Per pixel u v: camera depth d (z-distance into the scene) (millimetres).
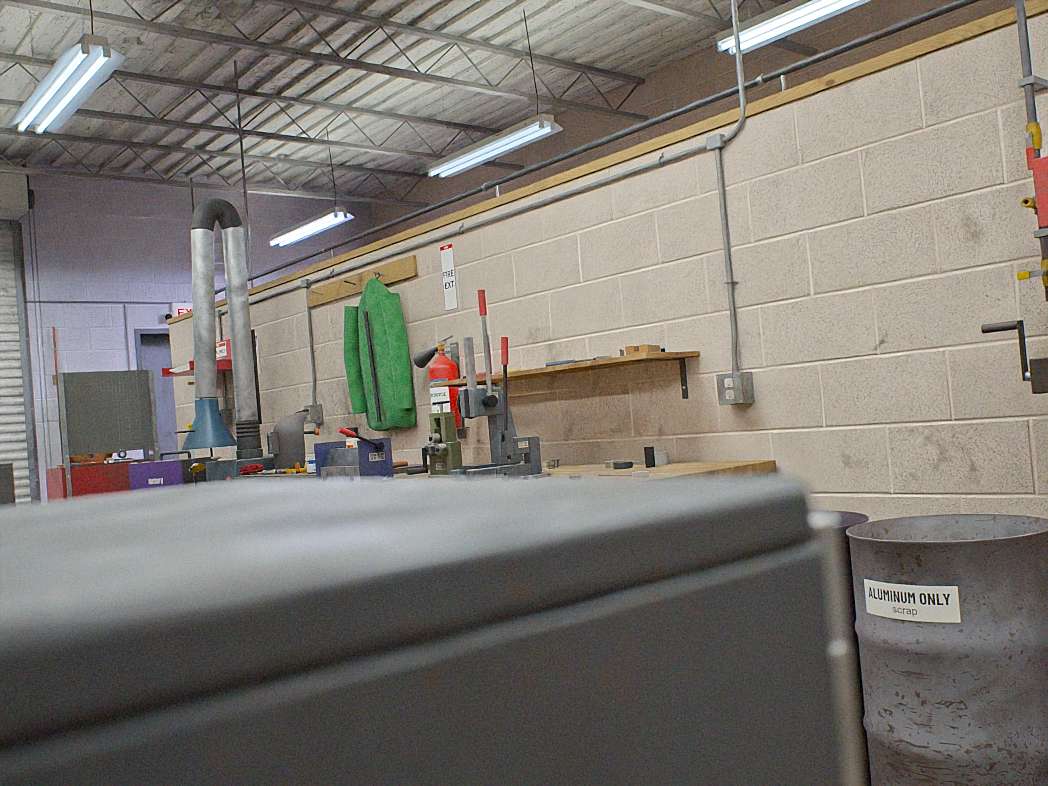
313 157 8946
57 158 8304
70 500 479
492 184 4274
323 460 3996
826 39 6313
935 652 2170
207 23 5873
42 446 8257
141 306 8873
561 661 203
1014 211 2511
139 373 7110
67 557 214
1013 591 2138
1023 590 2143
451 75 7225
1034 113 2390
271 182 9676
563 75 7429
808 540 265
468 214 4298
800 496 261
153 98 7058
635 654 217
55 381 8341
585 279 3759
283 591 165
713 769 230
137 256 8884
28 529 308
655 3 5363
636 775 214
